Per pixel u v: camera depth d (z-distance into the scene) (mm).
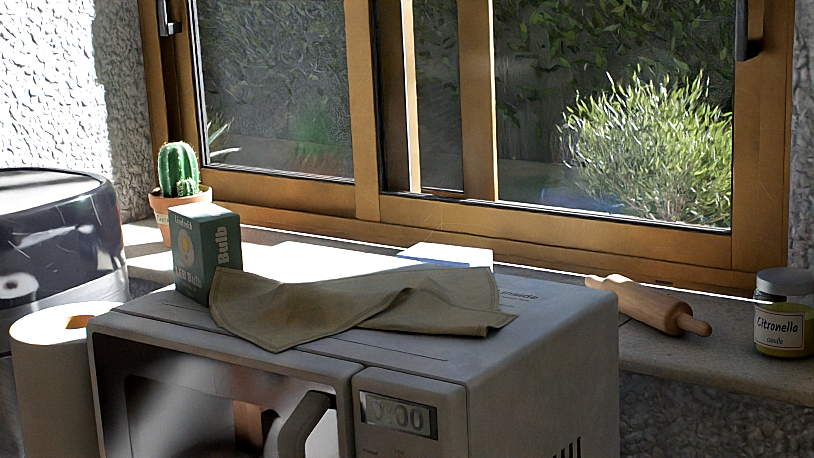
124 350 1316
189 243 1356
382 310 1306
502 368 1159
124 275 1653
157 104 2166
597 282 1645
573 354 1268
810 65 1500
